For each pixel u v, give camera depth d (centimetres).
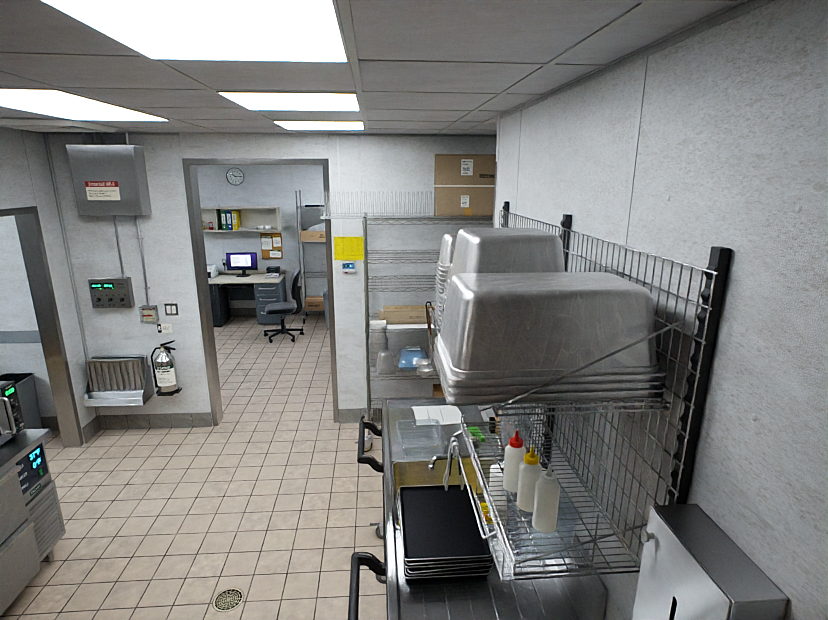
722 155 107.0
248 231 845.2
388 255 464.6
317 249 861.7
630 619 149.8
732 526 105.7
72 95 218.1
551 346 116.9
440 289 229.7
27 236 406.0
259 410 531.9
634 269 144.8
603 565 167.6
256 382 603.3
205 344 475.0
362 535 347.9
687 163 119.1
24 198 391.4
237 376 620.7
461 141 441.6
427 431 305.7
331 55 143.4
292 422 506.7
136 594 297.8
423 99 234.3
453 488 234.7
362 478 413.7
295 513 370.3
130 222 440.3
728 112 104.9
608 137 159.2
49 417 482.8
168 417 491.4
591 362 115.7
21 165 388.8
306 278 873.9
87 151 404.5
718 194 108.5
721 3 100.3
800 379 88.1
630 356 118.7
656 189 132.5
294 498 387.5
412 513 217.7
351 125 353.3
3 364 466.7
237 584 305.4
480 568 195.9
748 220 99.8
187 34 121.9
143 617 282.4
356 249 460.3
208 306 475.9
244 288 863.9
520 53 143.7
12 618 282.3
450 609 179.8
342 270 461.3
